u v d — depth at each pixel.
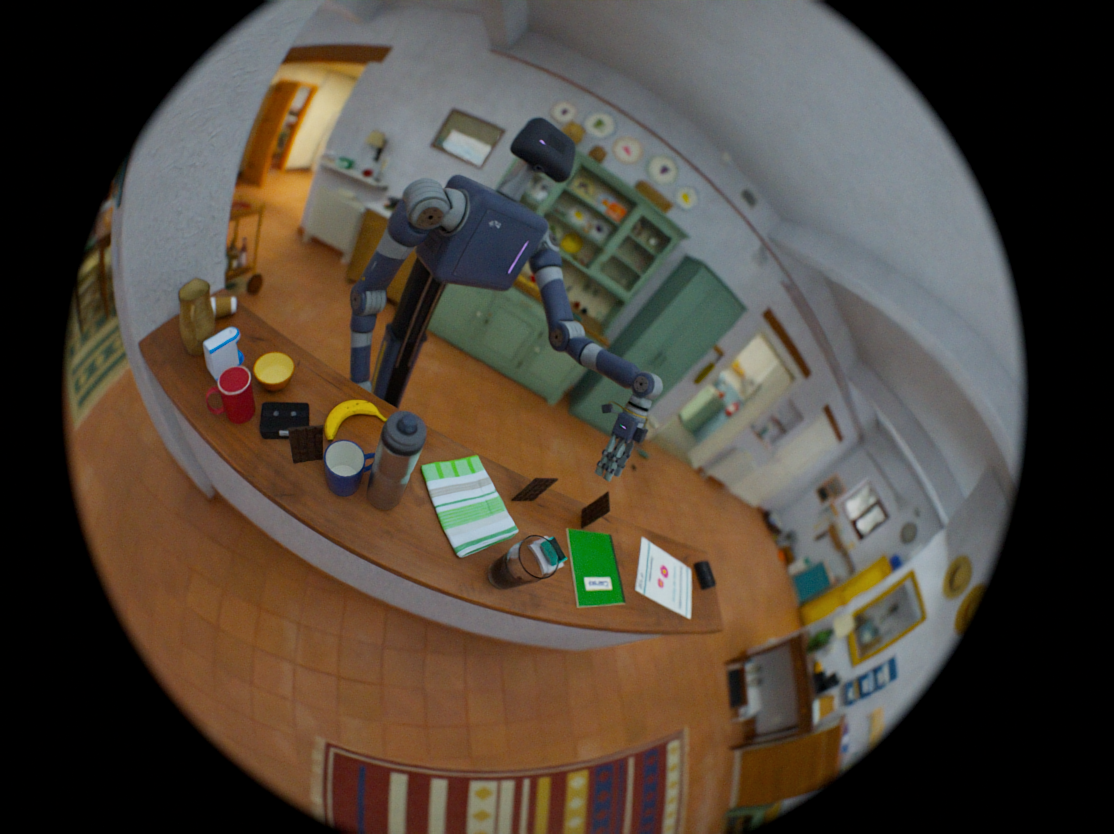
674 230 2.054
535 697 0.972
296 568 0.846
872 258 1.067
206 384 0.360
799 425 3.422
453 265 0.658
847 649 0.810
